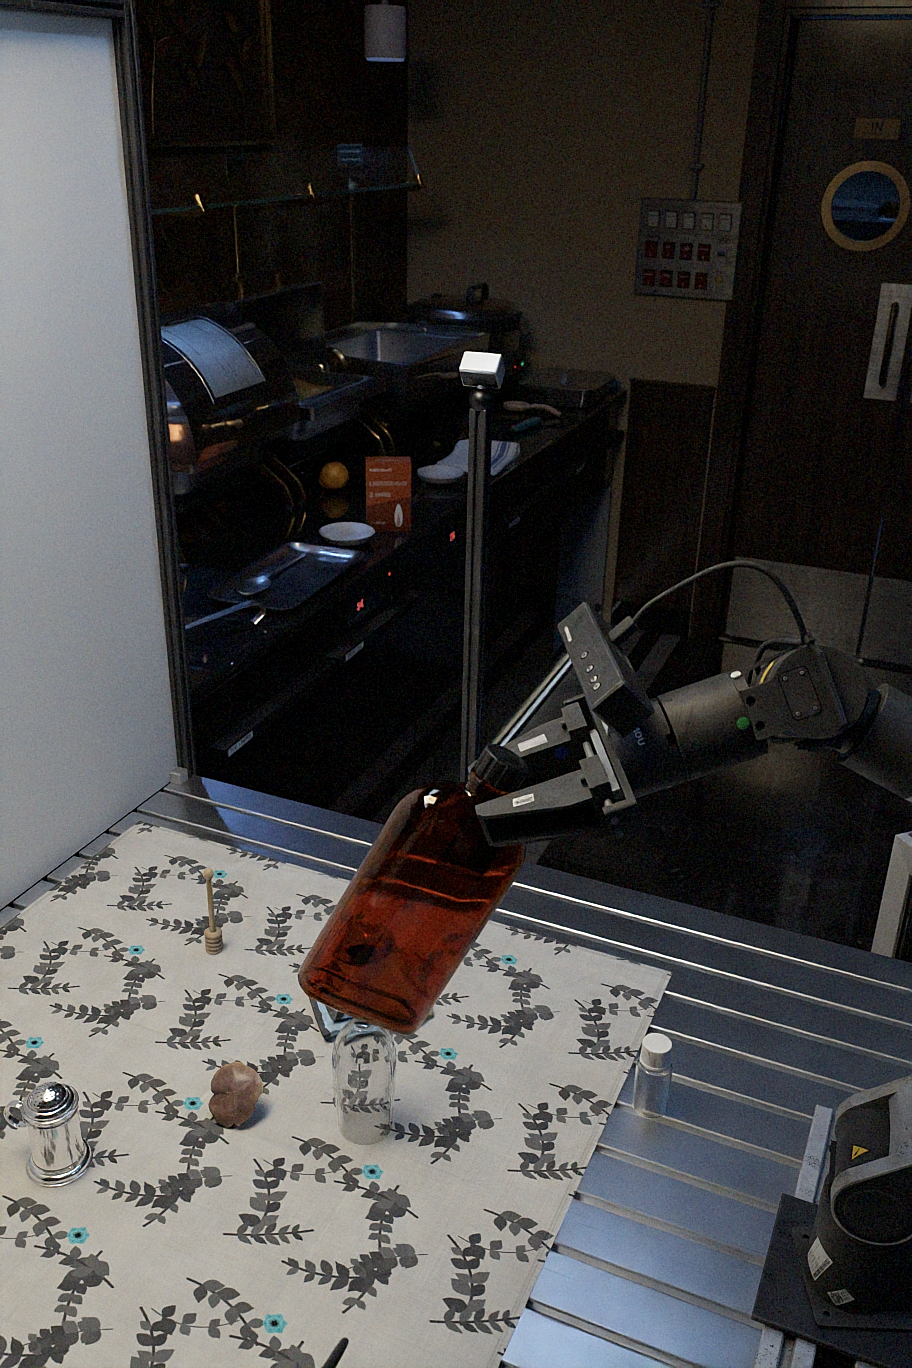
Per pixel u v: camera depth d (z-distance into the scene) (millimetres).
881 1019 1304
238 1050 1237
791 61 3647
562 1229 1047
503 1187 1086
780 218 3825
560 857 3122
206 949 1378
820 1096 1195
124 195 1404
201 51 2973
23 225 1271
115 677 1563
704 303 3978
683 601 4399
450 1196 1075
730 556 4326
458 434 3549
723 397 4053
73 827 1543
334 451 3348
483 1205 1067
